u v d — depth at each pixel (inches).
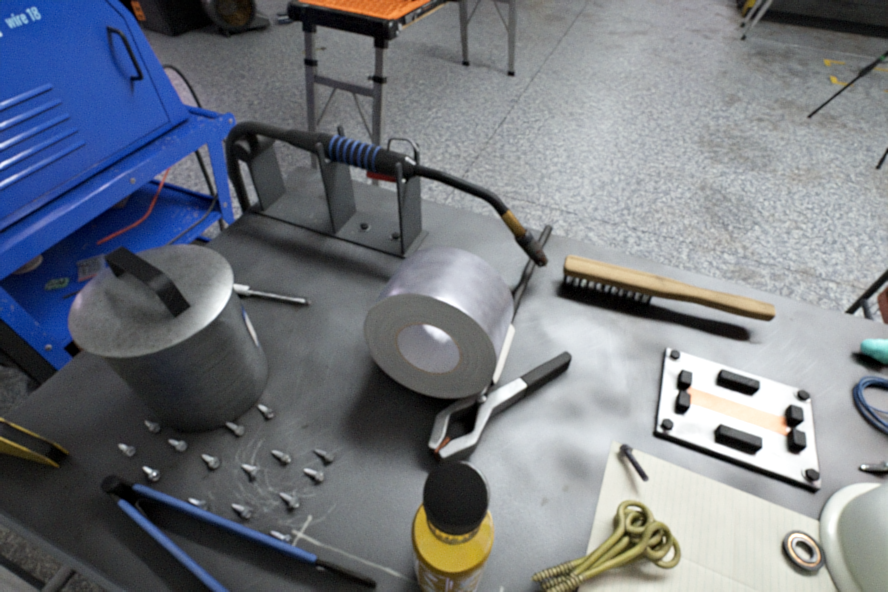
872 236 83.02
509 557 16.65
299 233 28.46
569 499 18.06
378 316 18.37
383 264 26.76
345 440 19.51
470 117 109.95
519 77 126.04
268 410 19.94
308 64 76.98
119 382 21.15
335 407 20.54
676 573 16.38
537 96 118.35
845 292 73.31
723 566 16.55
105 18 40.01
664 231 82.66
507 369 22.08
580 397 21.13
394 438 19.62
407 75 125.41
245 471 18.54
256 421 20.01
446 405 20.72
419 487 18.26
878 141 106.75
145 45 44.06
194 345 16.22
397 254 27.13
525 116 110.88
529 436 19.81
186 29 143.42
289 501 17.59
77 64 39.09
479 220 29.68
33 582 41.58
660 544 16.56
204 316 16.09
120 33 40.17
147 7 137.51
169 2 135.26
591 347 23.06
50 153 39.23
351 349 22.68
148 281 15.16
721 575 16.35
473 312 17.08
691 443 19.45
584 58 136.21
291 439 19.49
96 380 21.20
